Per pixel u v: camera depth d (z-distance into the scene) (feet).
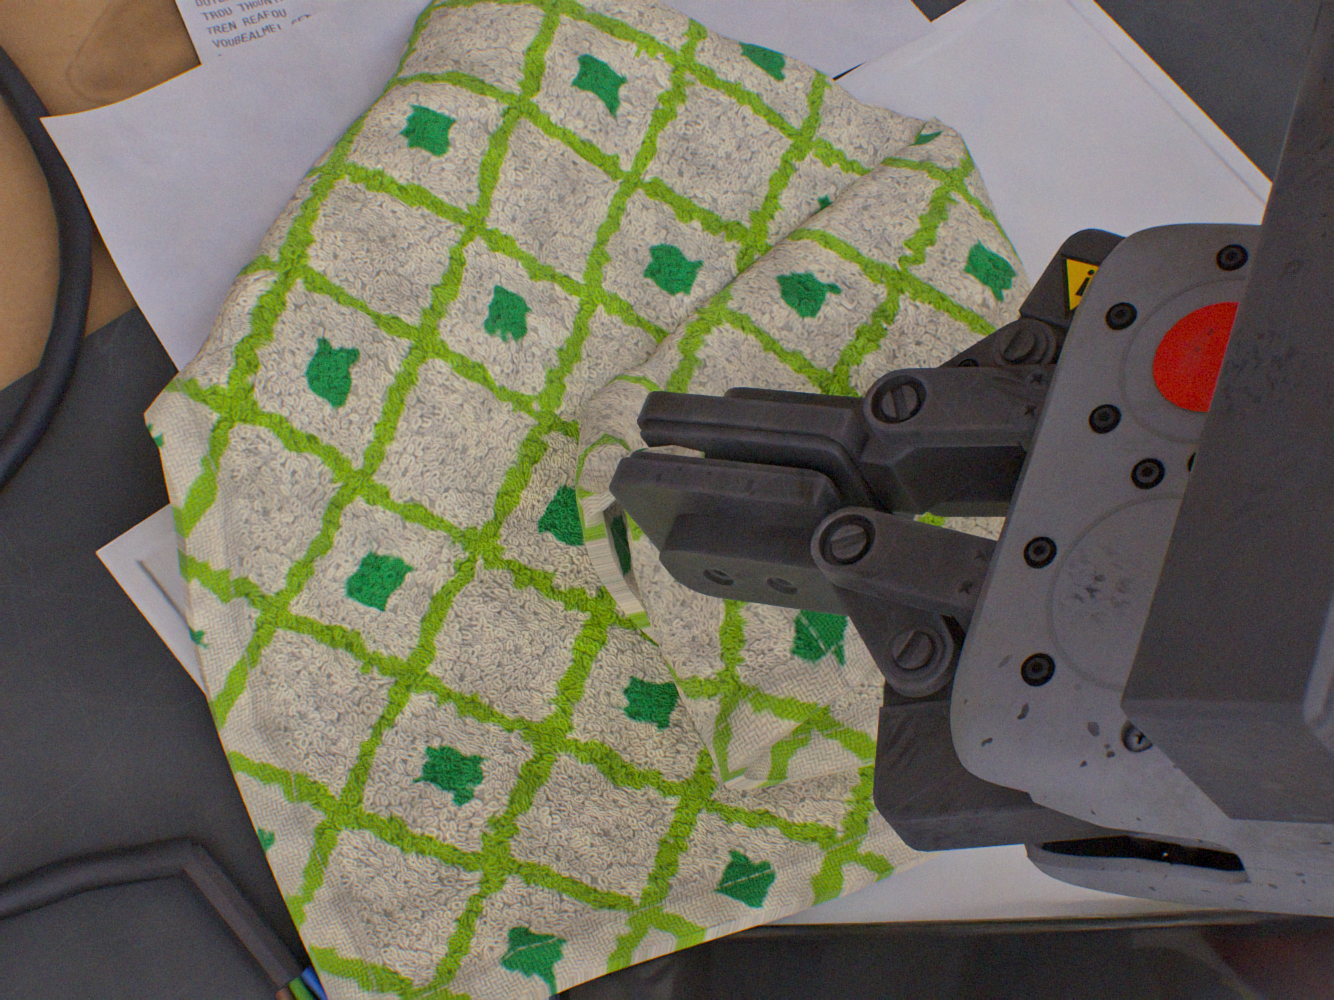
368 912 1.382
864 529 1.216
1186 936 1.455
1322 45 0.982
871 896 1.465
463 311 1.480
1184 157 1.754
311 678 1.437
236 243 1.576
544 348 1.512
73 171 1.557
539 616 1.487
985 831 1.140
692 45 1.609
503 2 1.588
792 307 1.520
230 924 1.366
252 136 1.619
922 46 1.750
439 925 1.381
